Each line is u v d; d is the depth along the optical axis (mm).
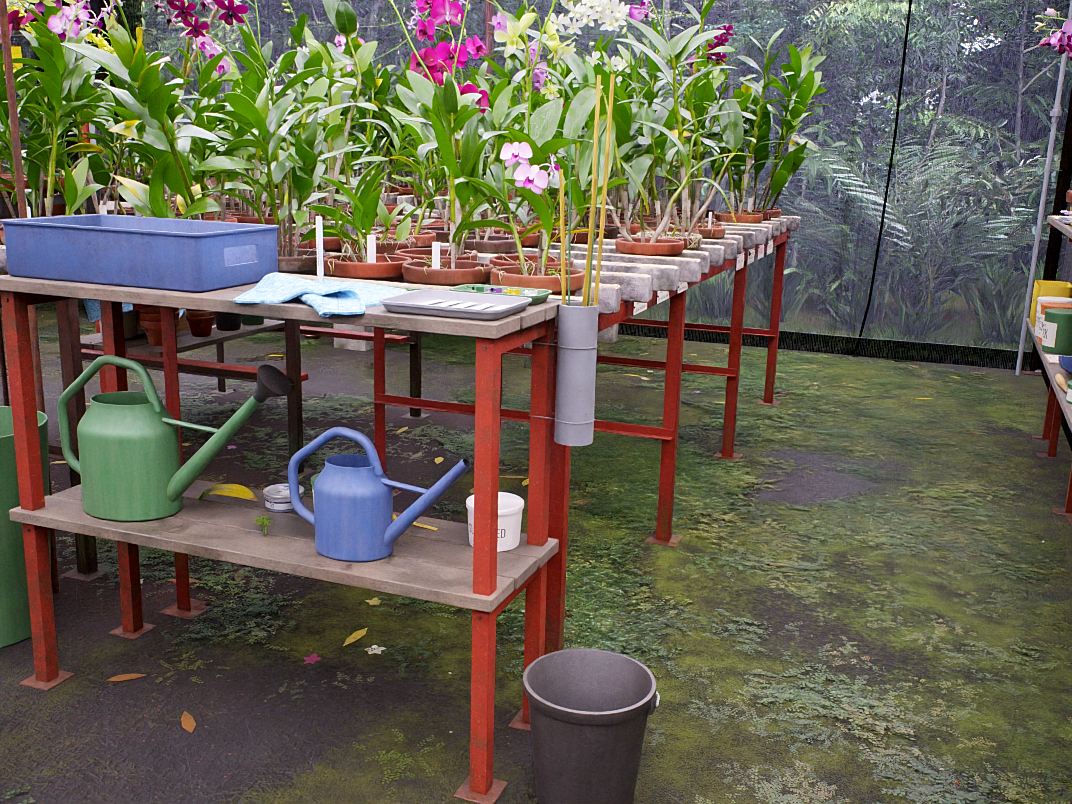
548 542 1903
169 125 2203
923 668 2236
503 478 3425
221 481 3322
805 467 3638
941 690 2147
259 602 2436
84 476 1964
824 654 2280
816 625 2422
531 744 1909
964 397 4759
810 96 3942
